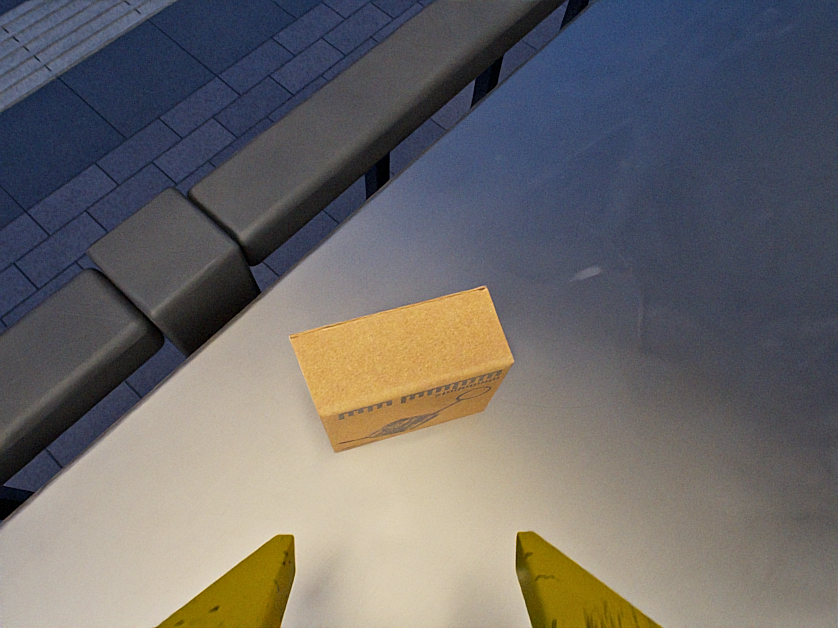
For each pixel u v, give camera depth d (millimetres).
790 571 247
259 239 283
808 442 269
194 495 250
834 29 371
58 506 246
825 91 351
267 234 286
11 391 244
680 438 267
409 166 319
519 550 137
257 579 121
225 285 280
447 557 244
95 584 235
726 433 269
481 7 339
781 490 260
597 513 253
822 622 240
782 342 287
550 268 298
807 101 347
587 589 118
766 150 332
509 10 339
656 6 373
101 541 241
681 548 249
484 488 255
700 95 346
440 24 332
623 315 290
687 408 273
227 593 117
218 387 268
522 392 273
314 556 242
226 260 268
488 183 316
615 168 323
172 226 271
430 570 242
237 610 111
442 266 296
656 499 257
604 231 308
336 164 296
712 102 344
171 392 266
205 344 276
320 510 249
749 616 240
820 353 286
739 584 245
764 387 278
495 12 338
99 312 258
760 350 285
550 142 329
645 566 246
